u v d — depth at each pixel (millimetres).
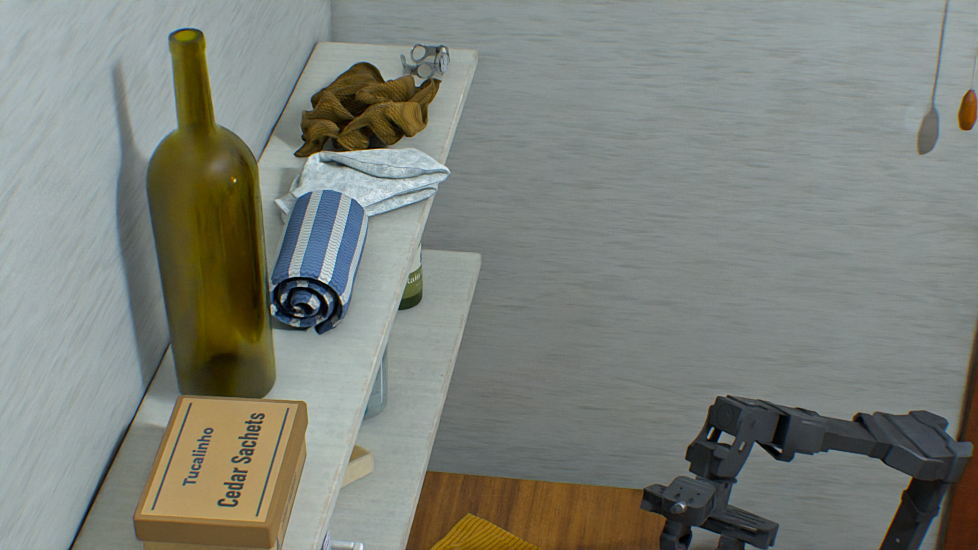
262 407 1571
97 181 1520
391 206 1943
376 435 2115
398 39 2364
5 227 1329
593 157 2424
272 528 1450
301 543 1516
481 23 2332
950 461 2092
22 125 1346
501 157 2445
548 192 2467
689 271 2507
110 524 1537
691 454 1946
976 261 2428
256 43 1997
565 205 2475
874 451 2052
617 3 2287
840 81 2303
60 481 1483
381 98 2058
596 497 2630
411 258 1881
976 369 2508
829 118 2337
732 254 2481
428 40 2358
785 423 1952
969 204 2379
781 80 2315
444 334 2279
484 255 2543
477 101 2400
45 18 1374
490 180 2469
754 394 2614
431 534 2570
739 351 2574
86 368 1527
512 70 2366
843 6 2242
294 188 1969
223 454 1519
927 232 2414
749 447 1927
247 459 1514
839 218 2422
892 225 2415
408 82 2095
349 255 1782
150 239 1676
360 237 1823
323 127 2029
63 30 1414
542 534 2567
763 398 2616
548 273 2545
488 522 2585
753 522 1923
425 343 2264
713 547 2798
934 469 2075
